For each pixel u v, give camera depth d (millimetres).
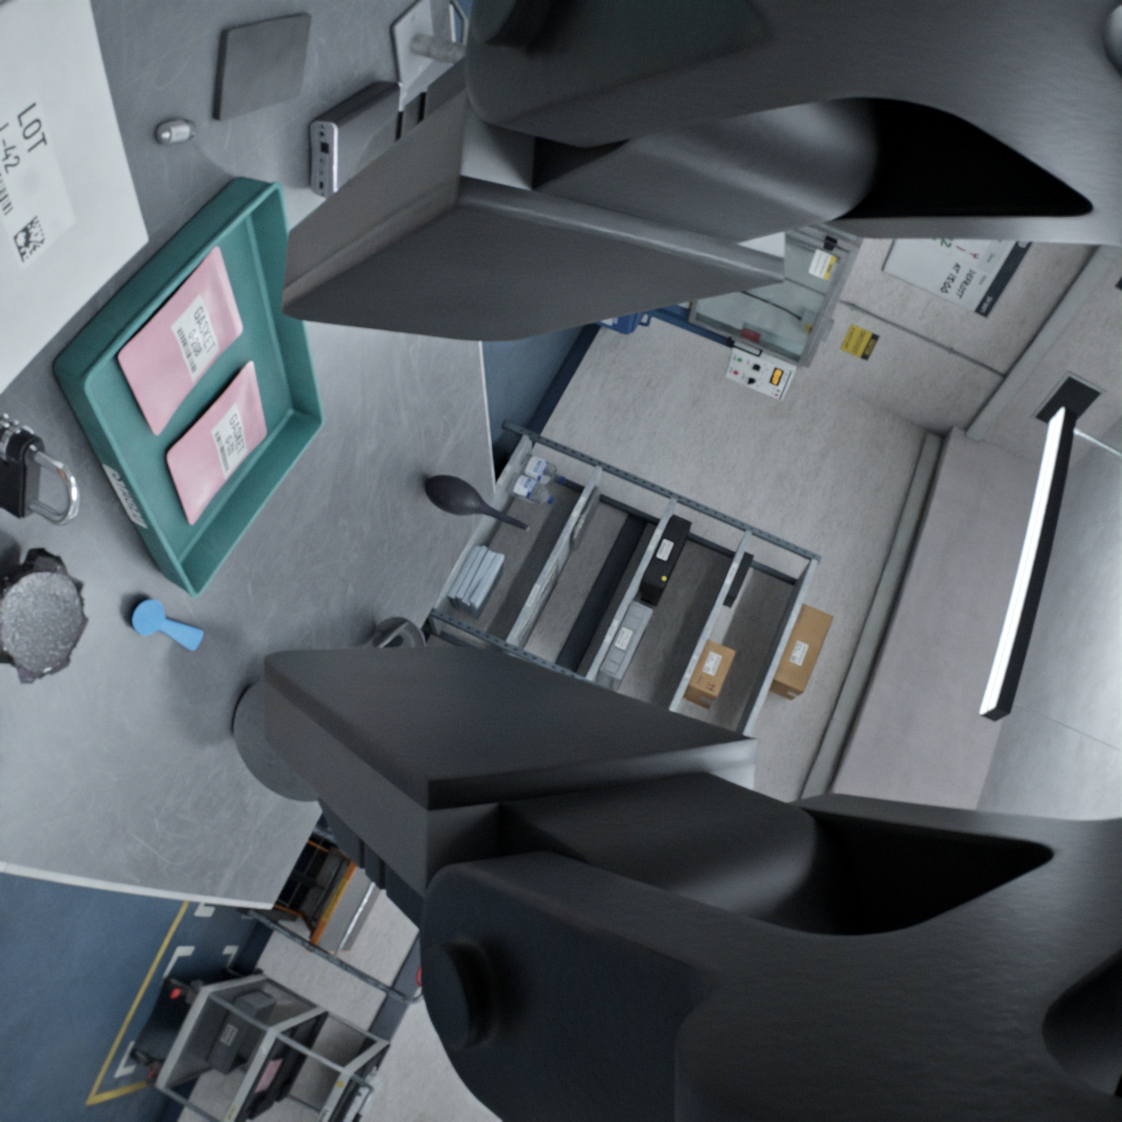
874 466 5413
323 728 59
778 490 5334
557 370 5602
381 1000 4191
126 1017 3105
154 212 580
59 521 489
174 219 605
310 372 832
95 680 745
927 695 4708
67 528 634
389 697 63
